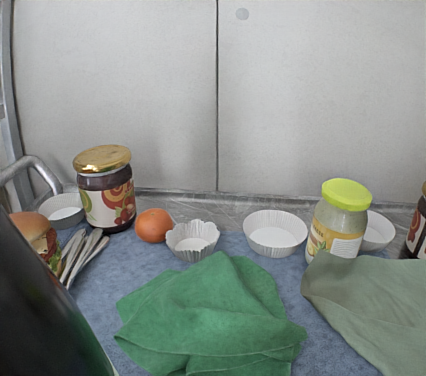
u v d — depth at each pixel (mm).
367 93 411
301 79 422
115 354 227
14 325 51
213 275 276
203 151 504
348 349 223
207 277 277
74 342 72
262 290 289
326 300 268
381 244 334
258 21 385
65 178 569
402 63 370
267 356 216
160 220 369
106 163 342
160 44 421
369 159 467
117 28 410
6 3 352
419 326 223
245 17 383
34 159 471
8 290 52
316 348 230
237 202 482
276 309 263
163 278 318
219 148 498
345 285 300
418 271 302
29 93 481
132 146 515
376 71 389
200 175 527
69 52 436
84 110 490
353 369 201
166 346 231
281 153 488
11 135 487
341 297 284
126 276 323
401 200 495
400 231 394
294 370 212
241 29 395
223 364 208
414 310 246
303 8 362
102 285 307
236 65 426
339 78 409
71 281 287
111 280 316
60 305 73
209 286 267
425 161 446
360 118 435
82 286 303
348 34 369
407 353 197
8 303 51
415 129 422
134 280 318
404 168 462
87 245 344
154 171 535
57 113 498
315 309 270
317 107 440
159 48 424
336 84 415
